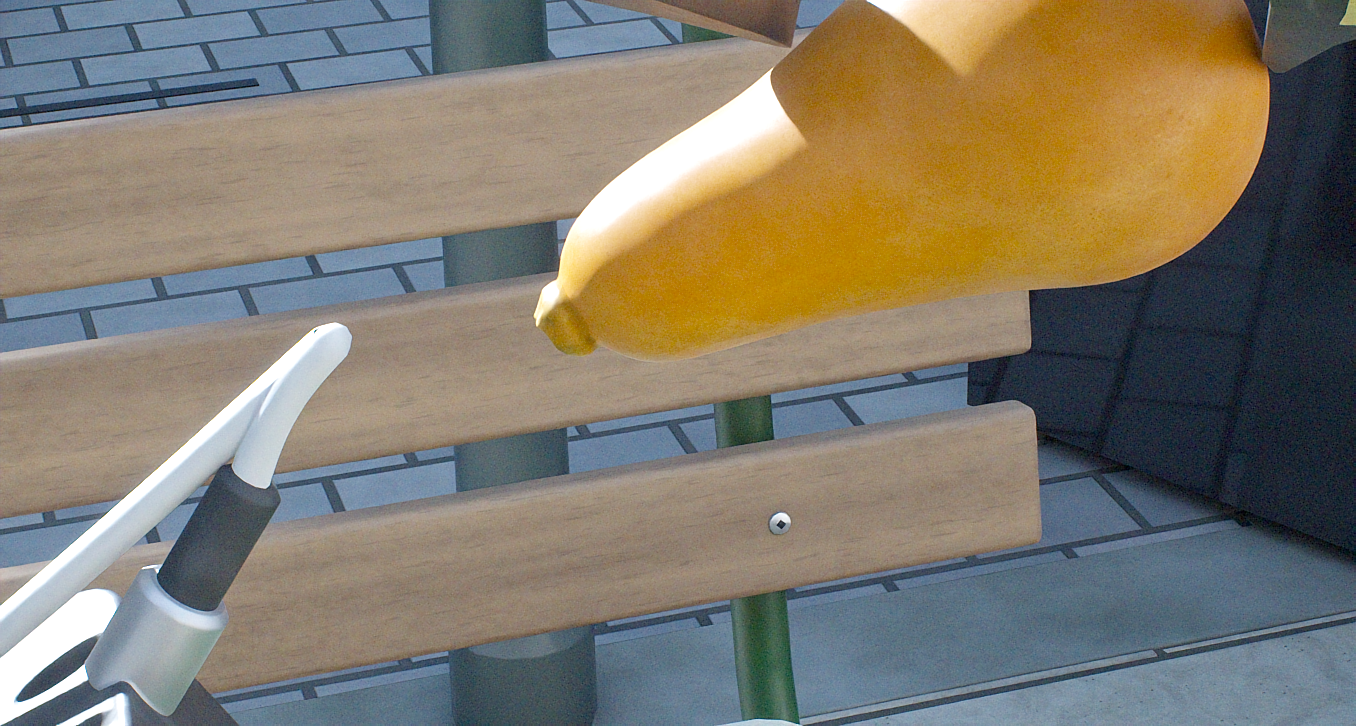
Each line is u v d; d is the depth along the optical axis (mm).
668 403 1142
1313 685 2129
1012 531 1200
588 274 451
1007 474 1194
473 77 1092
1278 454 2287
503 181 1101
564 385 1127
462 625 1136
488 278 1918
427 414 1112
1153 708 2106
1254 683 2134
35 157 1046
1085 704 2113
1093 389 2406
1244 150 432
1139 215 428
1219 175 430
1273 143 2189
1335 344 2211
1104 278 443
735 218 440
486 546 1132
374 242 1092
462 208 1099
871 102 433
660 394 1140
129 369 1074
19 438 1067
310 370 290
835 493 1172
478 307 1109
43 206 1051
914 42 429
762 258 441
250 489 293
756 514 1164
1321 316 2211
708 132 448
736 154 442
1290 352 2245
